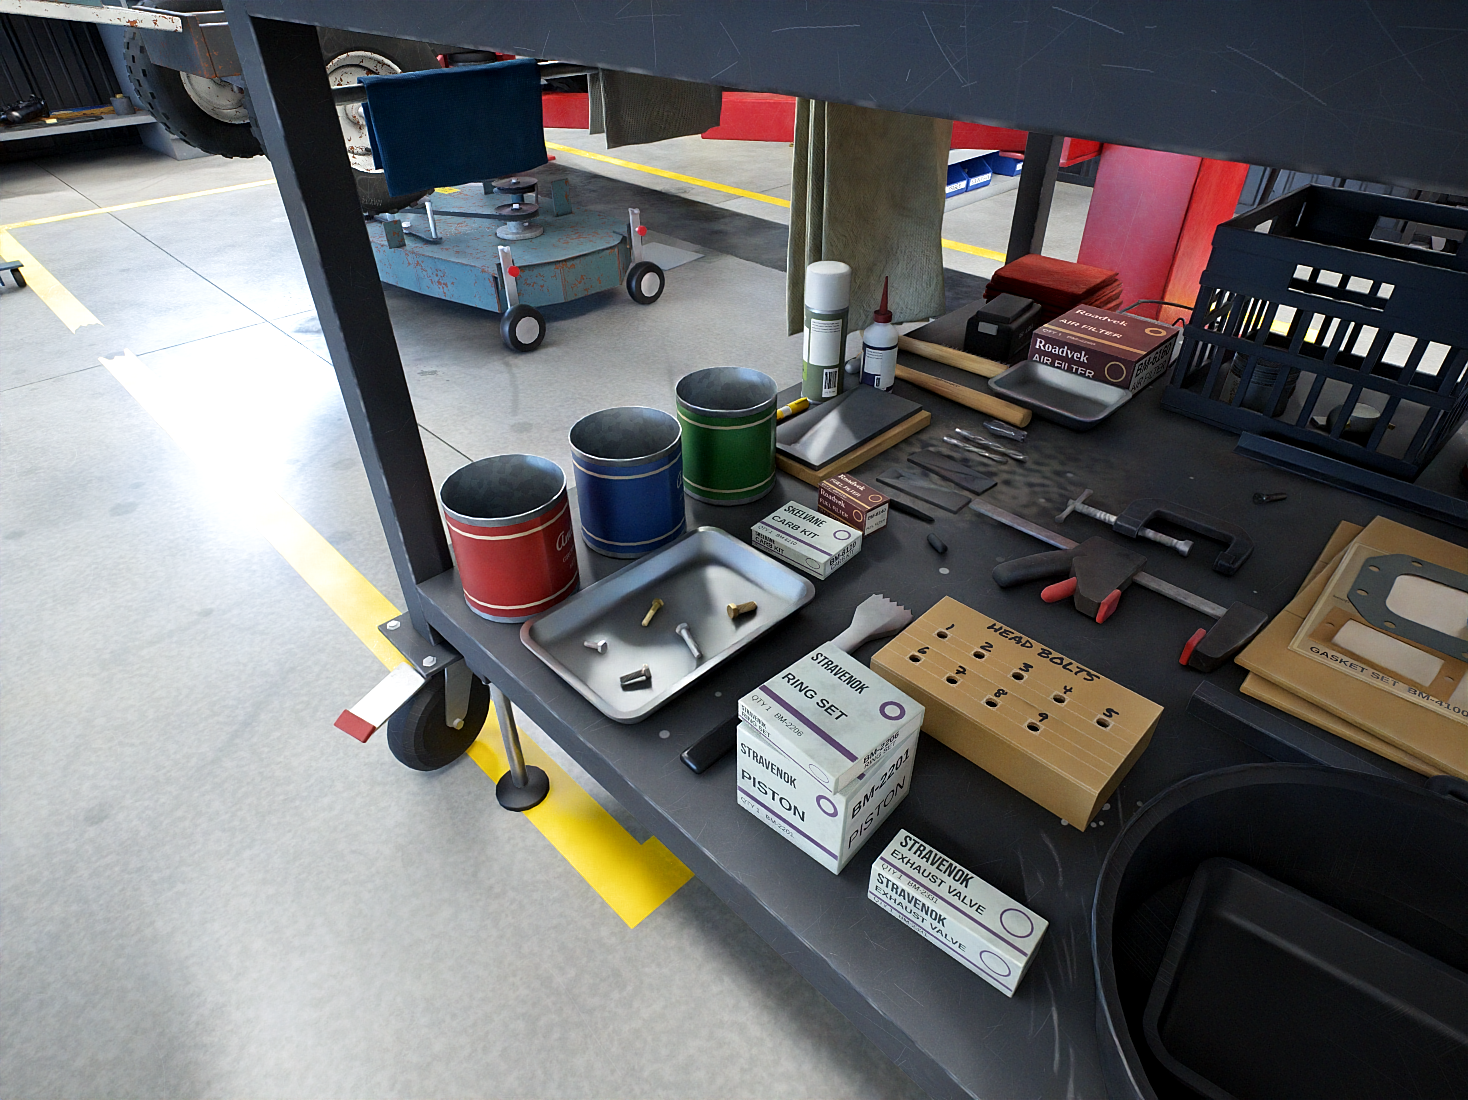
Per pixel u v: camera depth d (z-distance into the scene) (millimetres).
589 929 938
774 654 865
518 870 997
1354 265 1045
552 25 398
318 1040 846
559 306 2475
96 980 896
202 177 3794
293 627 1346
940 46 271
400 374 842
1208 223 1955
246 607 1387
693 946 921
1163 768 745
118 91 4269
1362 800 620
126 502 1644
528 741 1154
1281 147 218
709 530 990
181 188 3635
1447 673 810
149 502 1643
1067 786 684
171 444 1828
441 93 843
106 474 1729
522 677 841
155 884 985
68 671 1270
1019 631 890
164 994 884
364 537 1544
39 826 1050
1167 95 232
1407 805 609
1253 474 1139
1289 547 1006
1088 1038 565
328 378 2090
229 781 1104
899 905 624
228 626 1349
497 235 2402
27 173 3881
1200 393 1317
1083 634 886
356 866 1003
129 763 1129
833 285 1201
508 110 899
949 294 2517
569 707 808
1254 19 211
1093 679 763
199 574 1459
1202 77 224
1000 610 917
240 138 2245
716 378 1114
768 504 1088
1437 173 199
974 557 994
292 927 942
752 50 323
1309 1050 552
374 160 847
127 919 951
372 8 506
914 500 1093
